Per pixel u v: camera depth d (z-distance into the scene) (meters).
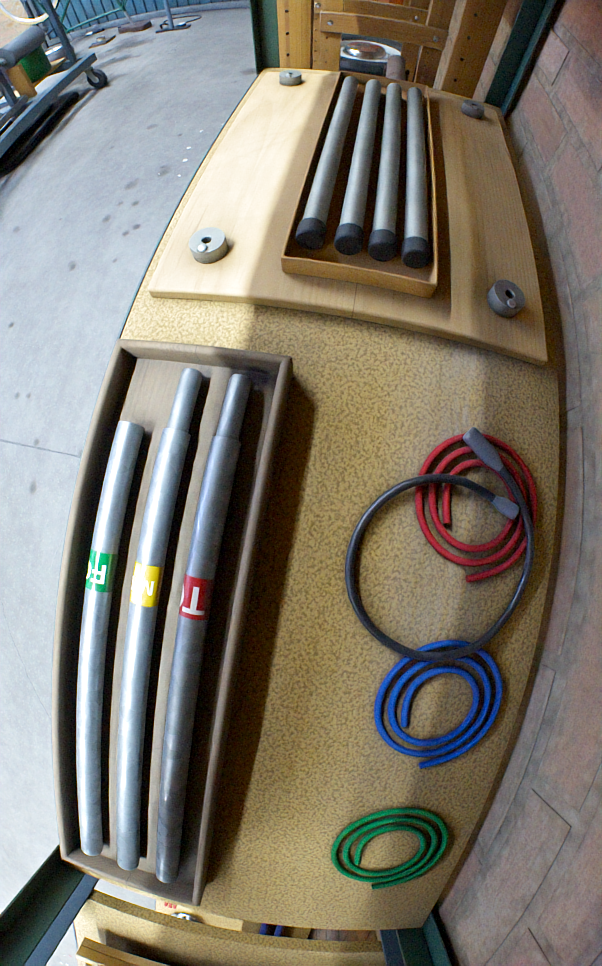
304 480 0.273
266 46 0.337
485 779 0.232
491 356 0.288
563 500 0.278
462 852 0.233
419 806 0.230
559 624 0.246
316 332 0.292
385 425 0.279
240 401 0.256
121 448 0.248
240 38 1.162
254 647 0.255
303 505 0.271
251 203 0.300
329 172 0.276
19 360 0.835
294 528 0.268
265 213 0.298
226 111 1.000
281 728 0.245
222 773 0.238
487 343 0.278
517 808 0.201
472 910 0.169
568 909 0.097
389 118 0.297
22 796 0.642
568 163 0.249
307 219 0.263
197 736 0.236
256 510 0.241
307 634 0.257
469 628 0.255
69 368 0.826
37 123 1.044
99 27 1.299
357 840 0.225
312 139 0.319
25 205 0.946
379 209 0.269
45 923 0.132
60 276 0.876
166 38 1.206
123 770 0.210
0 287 0.882
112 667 0.244
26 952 0.095
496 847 0.197
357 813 0.230
